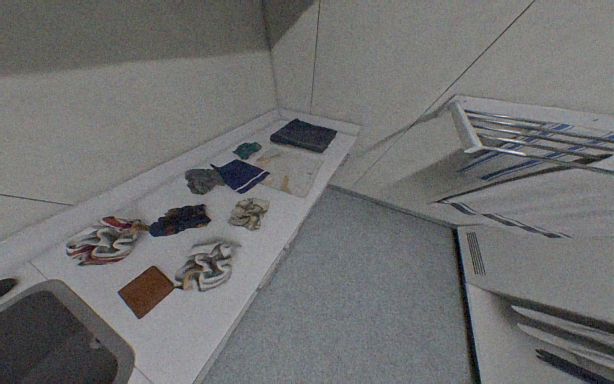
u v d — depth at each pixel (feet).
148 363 0.763
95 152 1.089
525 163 1.634
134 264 1.071
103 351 1.231
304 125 2.487
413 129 2.092
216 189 1.590
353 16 1.364
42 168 0.933
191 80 1.361
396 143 2.416
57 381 1.121
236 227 1.298
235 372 2.321
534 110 1.407
